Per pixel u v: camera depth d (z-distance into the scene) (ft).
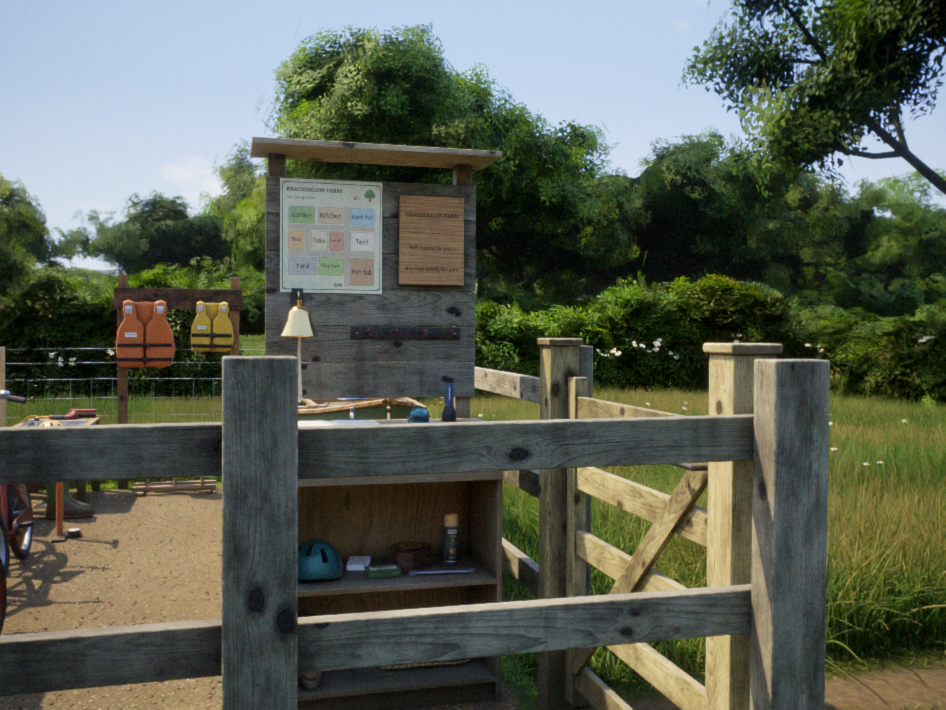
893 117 52.287
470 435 5.423
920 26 53.310
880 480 17.588
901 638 12.089
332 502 10.819
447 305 11.110
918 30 54.010
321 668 5.225
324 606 10.821
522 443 5.508
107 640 4.923
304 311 10.238
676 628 5.802
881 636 11.943
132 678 4.961
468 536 11.261
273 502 4.888
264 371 4.861
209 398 41.313
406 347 10.990
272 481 4.884
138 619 12.928
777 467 5.679
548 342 9.640
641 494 8.026
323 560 10.451
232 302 23.931
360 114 73.671
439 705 10.033
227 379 4.813
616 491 8.538
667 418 5.763
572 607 5.615
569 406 9.633
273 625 4.902
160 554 16.662
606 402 8.772
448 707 9.982
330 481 9.534
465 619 5.440
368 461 5.269
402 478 9.731
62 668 4.868
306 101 80.683
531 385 10.776
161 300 23.246
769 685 5.718
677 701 7.383
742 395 6.212
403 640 5.345
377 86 73.420
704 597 5.848
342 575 10.170
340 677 10.056
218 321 23.554
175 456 4.993
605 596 5.754
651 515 7.837
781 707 5.724
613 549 8.670
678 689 7.367
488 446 5.453
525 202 86.973
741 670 6.257
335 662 5.245
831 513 14.593
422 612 5.403
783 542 5.702
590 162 86.434
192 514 20.277
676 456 5.775
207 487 22.897
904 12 54.868
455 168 11.220
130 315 22.987
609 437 5.654
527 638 5.544
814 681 5.782
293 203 10.594
